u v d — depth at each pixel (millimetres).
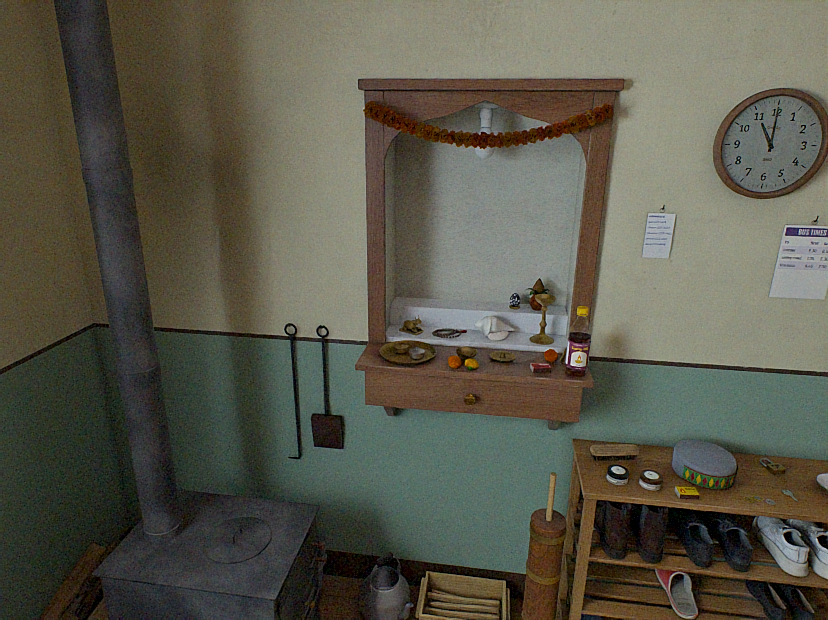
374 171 1672
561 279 1933
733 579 1946
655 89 1512
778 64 1452
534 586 1710
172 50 1673
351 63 1608
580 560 1677
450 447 1951
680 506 1560
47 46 1726
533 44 1523
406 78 1599
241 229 1817
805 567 1600
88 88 1265
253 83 1667
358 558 2165
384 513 2081
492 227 1913
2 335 1640
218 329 1945
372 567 2168
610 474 1635
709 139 1531
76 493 1975
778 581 1601
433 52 1567
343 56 1606
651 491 1603
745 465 1729
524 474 1941
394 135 1633
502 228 1909
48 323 1807
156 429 1560
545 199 1858
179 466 2157
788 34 1429
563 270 1922
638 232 1634
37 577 1822
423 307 1928
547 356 1714
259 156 1733
